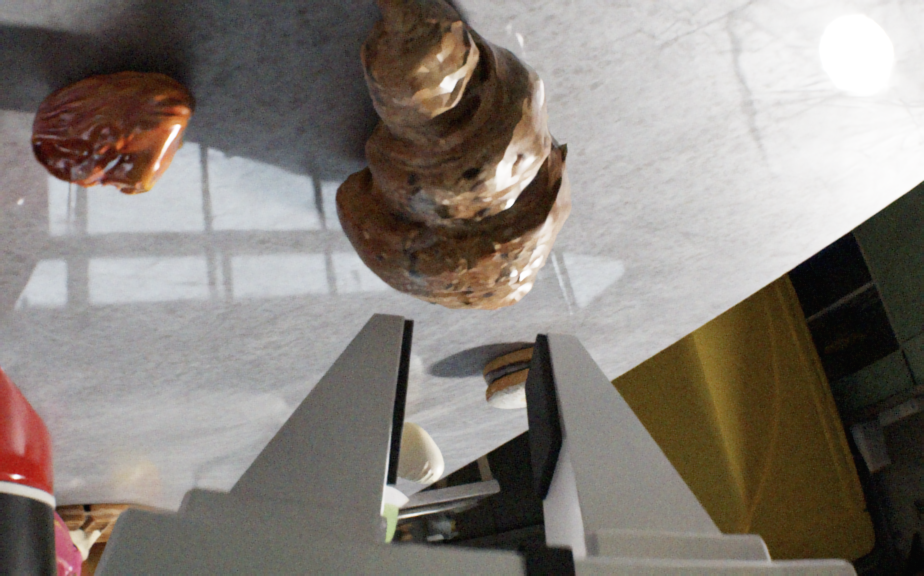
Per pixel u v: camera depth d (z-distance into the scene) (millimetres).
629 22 186
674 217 311
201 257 251
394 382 128
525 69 169
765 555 96
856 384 2355
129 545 69
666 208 301
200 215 226
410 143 170
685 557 95
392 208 195
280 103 186
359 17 164
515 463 4383
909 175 328
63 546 498
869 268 2321
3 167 177
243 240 247
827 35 207
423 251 192
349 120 200
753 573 76
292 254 265
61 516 597
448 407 541
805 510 1952
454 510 2450
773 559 1791
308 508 95
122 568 66
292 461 107
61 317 266
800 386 2182
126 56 155
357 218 204
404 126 164
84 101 150
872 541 2016
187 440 473
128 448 463
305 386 416
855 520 2017
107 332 289
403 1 140
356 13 163
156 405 391
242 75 172
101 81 152
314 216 243
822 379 2229
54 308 258
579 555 99
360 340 139
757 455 1980
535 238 191
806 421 2123
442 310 352
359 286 304
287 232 249
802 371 2220
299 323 327
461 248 190
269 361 364
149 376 347
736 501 1898
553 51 191
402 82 148
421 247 192
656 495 110
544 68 197
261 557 70
